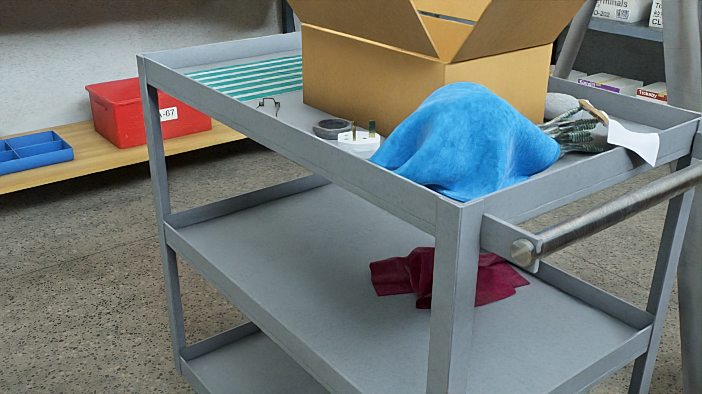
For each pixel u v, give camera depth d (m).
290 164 2.942
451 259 0.671
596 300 1.117
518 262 0.633
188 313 1.924
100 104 2.567
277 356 1.511
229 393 1.401
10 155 2.412
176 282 1.416
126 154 2.487
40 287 2.044
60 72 2.743
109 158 2.450
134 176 2.816
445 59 1.070
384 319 1.089
